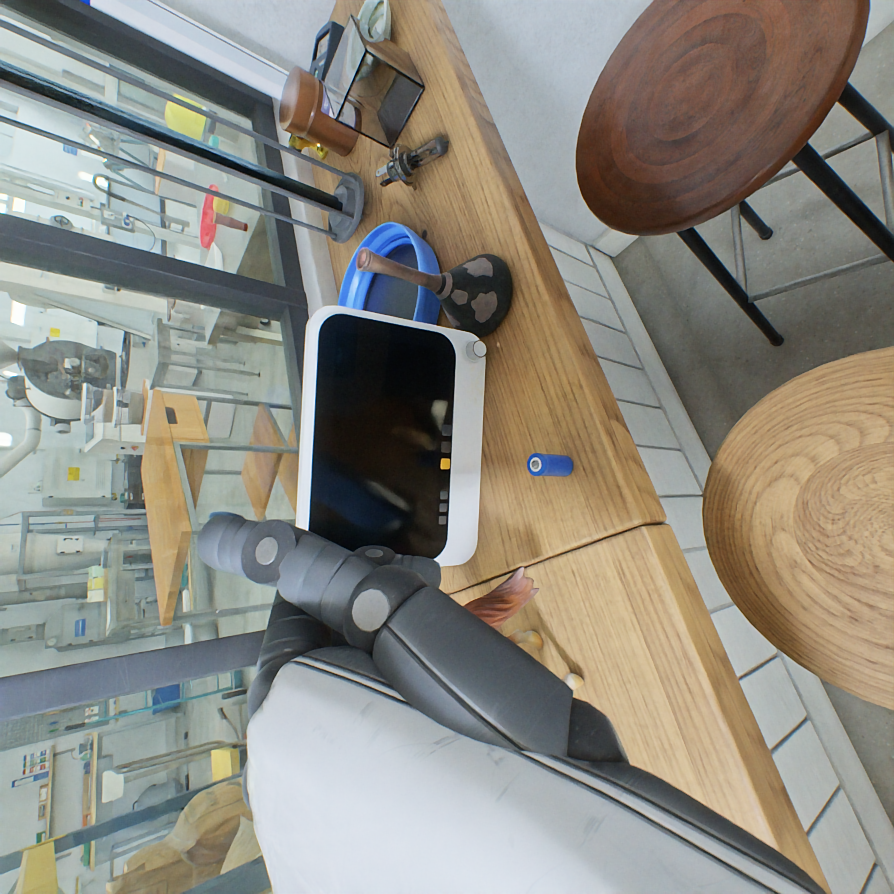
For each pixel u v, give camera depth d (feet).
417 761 0.367
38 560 18.253
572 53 3.015
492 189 1.439
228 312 6.177
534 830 0.323
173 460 6.360
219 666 1.401
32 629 17.568
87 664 1.234
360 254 1.198
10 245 1.637
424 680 0.410
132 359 17.692
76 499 20.860
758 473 1.655
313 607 0.521
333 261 2.294
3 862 7.611
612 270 4.717
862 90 3.360
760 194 3.829
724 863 0.310
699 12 1.896
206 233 6.778
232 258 5.750
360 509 1.211
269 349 12.977
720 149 1.808
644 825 0.324
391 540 1.254
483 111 1.606
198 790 9.377
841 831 2.722
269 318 2.257
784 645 1.567
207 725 16.128
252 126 2.800
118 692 1.245
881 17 3.205
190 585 15.997
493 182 1.437
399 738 0.381
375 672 0.445
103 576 15.660
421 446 1.296
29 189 14.578
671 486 3.414
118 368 19.570
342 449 1.186
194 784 17.132
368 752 0.381
